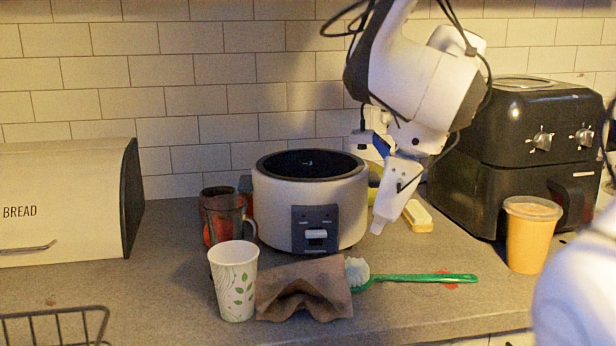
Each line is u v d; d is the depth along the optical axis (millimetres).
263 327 749
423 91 597
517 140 919
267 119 1251
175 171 1245
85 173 972
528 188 955
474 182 1001
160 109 1192
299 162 1109
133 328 747
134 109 1180
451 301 812
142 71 1158
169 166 1238
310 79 1242
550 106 921
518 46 1326
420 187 1330
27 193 932
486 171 956
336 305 756
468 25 1281
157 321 764
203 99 1205
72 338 723
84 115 1162
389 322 759
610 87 1422
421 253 973
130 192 1016
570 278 239
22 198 927
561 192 926
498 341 853
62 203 934
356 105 1287
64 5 1084
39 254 921
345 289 813
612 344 212
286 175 1102
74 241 929
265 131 1260
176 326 752
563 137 940
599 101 952
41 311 572
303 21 1196
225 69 1194
